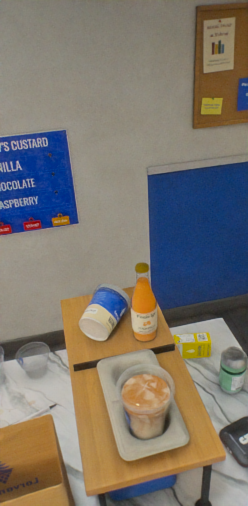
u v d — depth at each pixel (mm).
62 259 2224
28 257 2169
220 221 2333
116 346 931
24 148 1860
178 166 2080
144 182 2095
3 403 1072
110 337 956
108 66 1767
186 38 1780
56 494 605
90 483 670
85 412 786
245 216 2355
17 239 2099
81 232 2163
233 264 2525
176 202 2201
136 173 2059
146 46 1760
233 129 2055
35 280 2255
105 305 929
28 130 1830
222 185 2211
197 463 693
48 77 1736
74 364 868
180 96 1907
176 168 2083
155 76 1834
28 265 2195
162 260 2383
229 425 964
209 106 1949
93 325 924
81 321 935
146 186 2110
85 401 807
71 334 972
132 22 1700
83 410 790
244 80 1924
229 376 1018
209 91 1915
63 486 607
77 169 1977
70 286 2330
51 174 1952
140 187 2105
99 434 744
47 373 1151
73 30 1666
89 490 661
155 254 2349
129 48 1749
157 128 1962
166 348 901
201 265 2471
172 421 713
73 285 2331
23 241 2113
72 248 2202
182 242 2349
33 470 766
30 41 1651
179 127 1984
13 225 2045
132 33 1721
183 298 2578
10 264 2166
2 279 2203
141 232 2249
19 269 2195
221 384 1055
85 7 1633
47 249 2170
